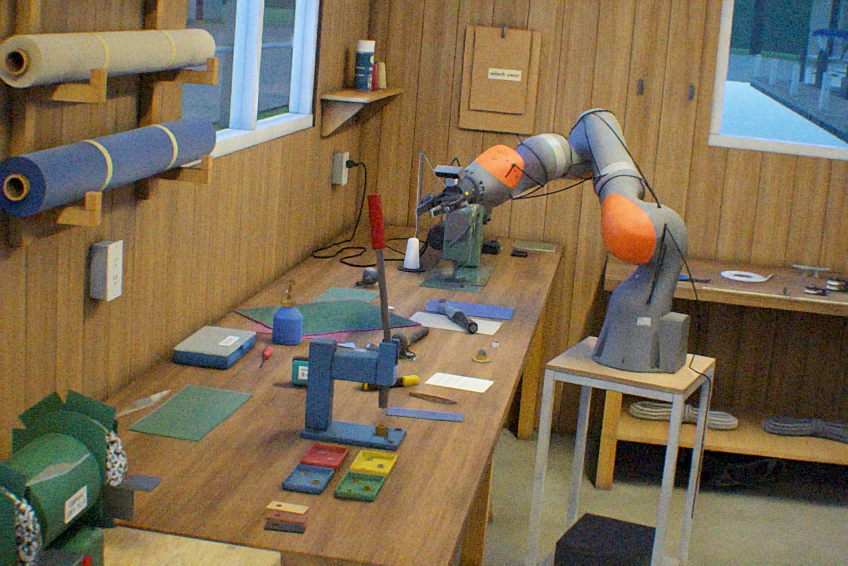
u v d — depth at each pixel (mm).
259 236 4041
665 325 3575
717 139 5177
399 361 3387
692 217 5240
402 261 4688
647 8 5116
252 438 2708
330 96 4605
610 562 3649
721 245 5242
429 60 5288
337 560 2161
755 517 4683
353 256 4685
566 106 5237
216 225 3595
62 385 2658
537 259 4935
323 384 2739
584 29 5170
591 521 3877
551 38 5197
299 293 4059
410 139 5360
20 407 2465
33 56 2141
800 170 5138
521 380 5473
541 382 5461
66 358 2666
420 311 3954
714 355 5328
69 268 2636
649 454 5308
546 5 5176
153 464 2506
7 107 2279
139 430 2687
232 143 3690
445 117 5321
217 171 3550
